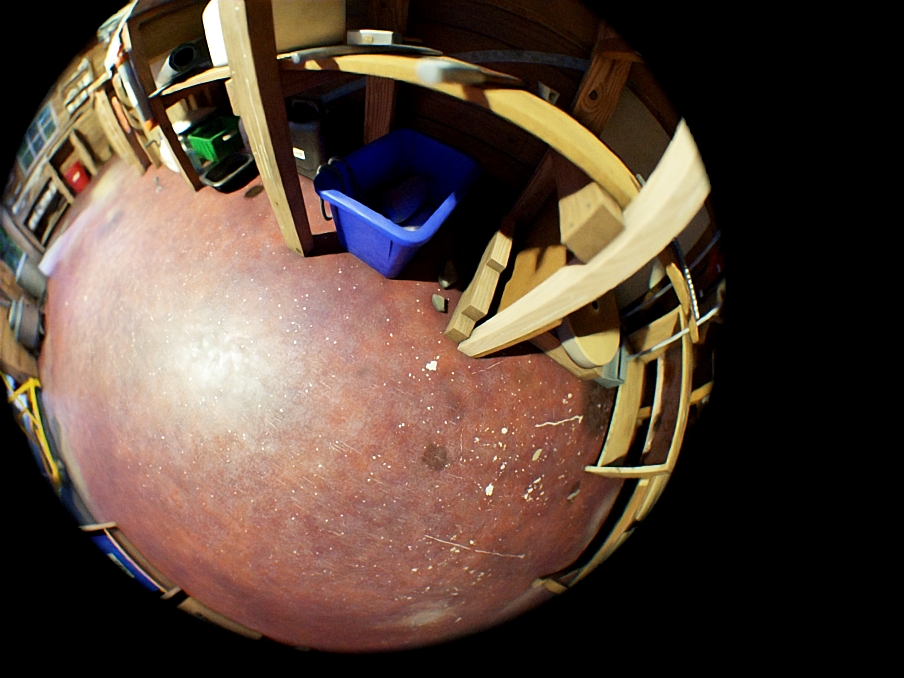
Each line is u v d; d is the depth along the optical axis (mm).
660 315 350
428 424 473
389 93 499
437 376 525
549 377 507
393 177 712
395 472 421
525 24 156
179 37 252
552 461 383
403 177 742
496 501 355
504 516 322
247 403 483
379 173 631
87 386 401
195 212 758
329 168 469
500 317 390
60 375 362
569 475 339
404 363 540
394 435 463
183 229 720
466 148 647
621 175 133
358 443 454
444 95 525
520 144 506
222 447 424
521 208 556
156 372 488
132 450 351
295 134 644
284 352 544
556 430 429
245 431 451
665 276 276
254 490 379
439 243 697
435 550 294
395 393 508
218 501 345
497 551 250
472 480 397
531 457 404
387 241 477
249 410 476
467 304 497
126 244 700
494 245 514
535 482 360
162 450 383
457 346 558
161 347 524
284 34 218
